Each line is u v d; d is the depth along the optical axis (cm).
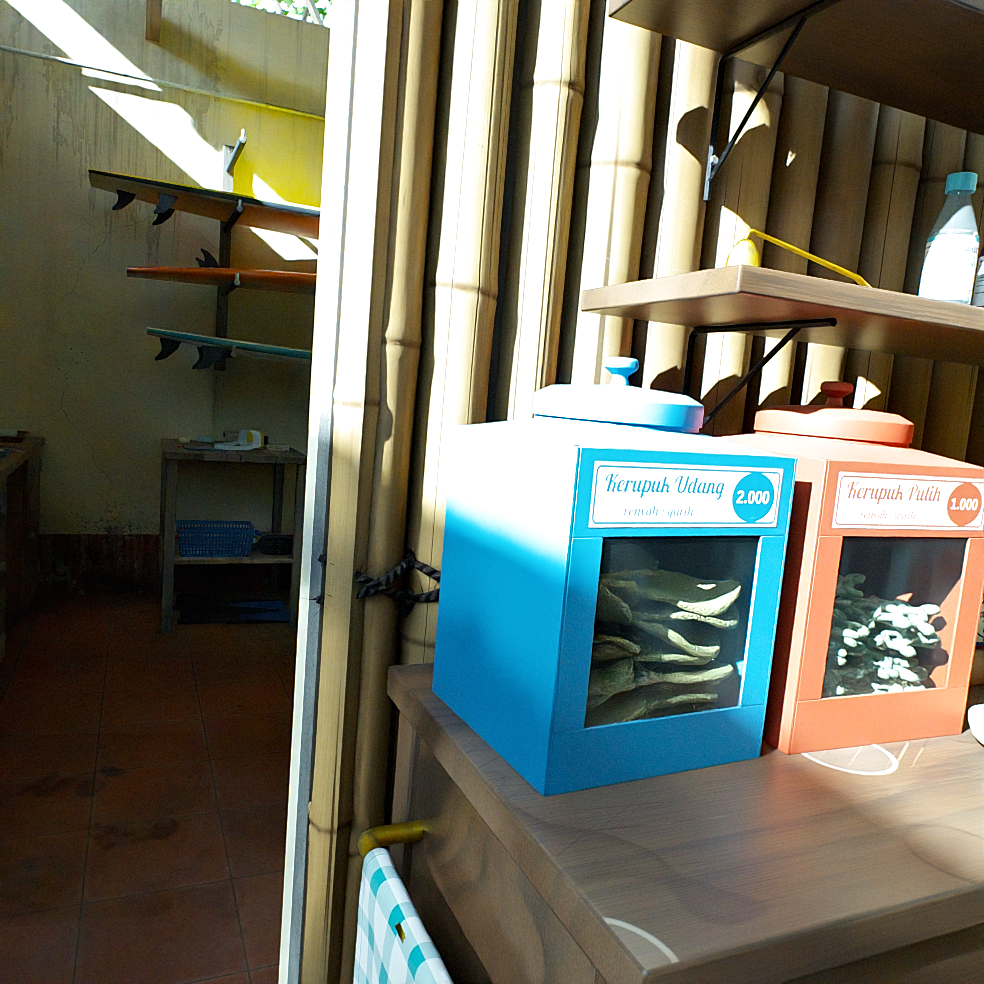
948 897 47.4
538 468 56.1
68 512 380.7
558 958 50.7
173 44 370.9
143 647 323.2
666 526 56.0
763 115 90.1
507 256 83.8
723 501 58.1
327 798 80.3
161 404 390.5
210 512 406.8
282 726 261.0
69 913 164.8
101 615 359.4
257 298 401.5
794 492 64.9
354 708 80.3
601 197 84.3
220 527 372.6
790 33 77.6
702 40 80.6
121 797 210.4
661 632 60.8
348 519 77.0
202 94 378.7
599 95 83.5
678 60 86.2
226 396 402.1
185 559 342.2
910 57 80.6
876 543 81.3
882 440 68.1
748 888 46.1
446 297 78.9
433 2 74.4
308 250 408.2
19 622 340.9
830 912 44.5
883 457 65.7
